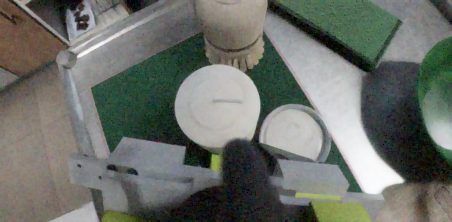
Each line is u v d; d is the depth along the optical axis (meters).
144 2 1.484
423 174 0.246
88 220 0.394
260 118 0.303
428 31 0.300
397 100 0.280
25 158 1.279
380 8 0.306
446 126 0.248
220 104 0.163
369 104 0.286
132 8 1.485
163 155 0.154
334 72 0.307
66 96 0.348
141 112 0.333
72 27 1.358
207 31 0.257
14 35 1.089
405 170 0.252
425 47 0.294
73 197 1.161
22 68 1.295
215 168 0.130
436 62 0.251
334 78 0.305
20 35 1.107
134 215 0.135
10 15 0.992
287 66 0.319
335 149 0.275
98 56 0.378
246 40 0.259
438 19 0.302
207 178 0.123
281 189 0.121
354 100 0.291
